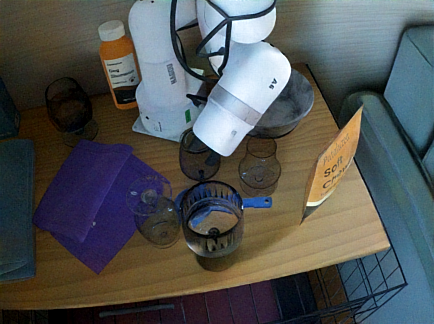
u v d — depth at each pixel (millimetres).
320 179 527
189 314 1156
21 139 728
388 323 795
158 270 599
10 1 661
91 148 756
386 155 799
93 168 720
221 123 512
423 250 657
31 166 714
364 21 872
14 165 694
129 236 634
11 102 781
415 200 716
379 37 919
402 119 857
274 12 443
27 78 829
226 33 441
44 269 601
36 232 646
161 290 577
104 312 559
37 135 793
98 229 643
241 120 503
